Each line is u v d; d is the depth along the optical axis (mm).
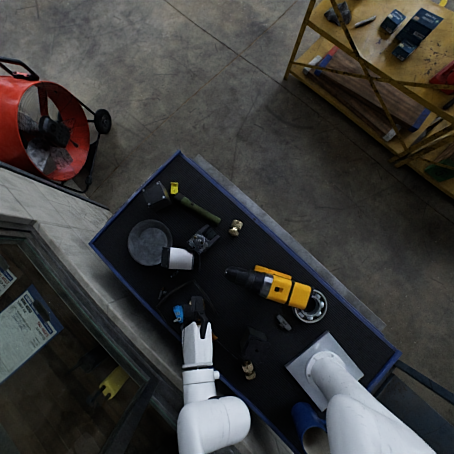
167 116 1885
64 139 1445
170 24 2028
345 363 644
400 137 1514
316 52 1780
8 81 1187
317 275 753
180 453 341
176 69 1951
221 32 1988
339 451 356
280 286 490
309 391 638
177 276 719
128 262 732
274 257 714
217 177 820
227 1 2033
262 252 718
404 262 1630
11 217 666
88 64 2008
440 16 1323
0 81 1181
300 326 680
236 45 1960
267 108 1854
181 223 742
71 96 1461
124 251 738
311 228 1701
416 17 1232
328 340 656
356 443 343
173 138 1852
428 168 1565
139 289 719
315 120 1821
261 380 663
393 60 1303
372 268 1637
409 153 1654
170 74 1946
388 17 1293
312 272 705
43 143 1429
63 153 1611
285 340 677
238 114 1857
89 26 2067
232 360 676
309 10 1326
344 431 363
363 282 1626
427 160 1502
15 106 1122
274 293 489
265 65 1916
